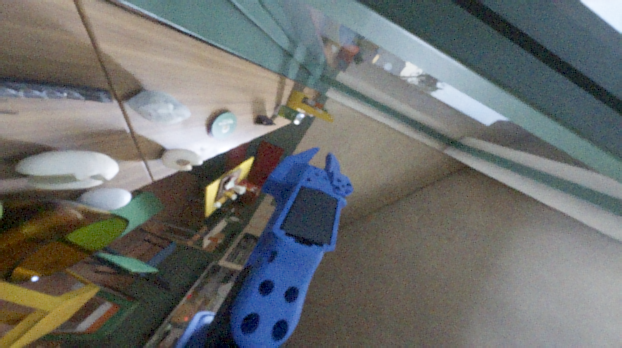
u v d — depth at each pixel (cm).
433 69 12.8
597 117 11.0
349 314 178.4
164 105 17.3
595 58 9.1
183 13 16.4
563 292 79.8
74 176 14.7
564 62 9.4
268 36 30.6
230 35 23.0
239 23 23.0
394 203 226.1
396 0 8.8
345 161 190.6
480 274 108.9
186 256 286.4
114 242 147.6
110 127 17.0
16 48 9.9
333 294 219.7
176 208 211.2
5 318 91.7
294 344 225.7
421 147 159.9
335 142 173.7
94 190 18.6
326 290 237.6
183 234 297.8
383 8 9.1
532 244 97.5
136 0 13.1
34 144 13.0
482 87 11.8
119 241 152.8
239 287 5.3
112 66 14.2
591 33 8.5
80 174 14.2
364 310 165.8
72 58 12.0
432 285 128.5
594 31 8.4
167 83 19.3
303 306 263.0
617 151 12.3
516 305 89.2
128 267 63.4
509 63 9.8
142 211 95.5
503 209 119.4
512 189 122.1
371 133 158.5
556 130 12.9
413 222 180.0
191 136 28.9
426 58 11.6
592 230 83.3
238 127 43.0
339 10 10.9
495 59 9.8
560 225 92.9
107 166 16.0
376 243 208.9
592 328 69.3
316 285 267.7
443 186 175.1
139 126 19.6
